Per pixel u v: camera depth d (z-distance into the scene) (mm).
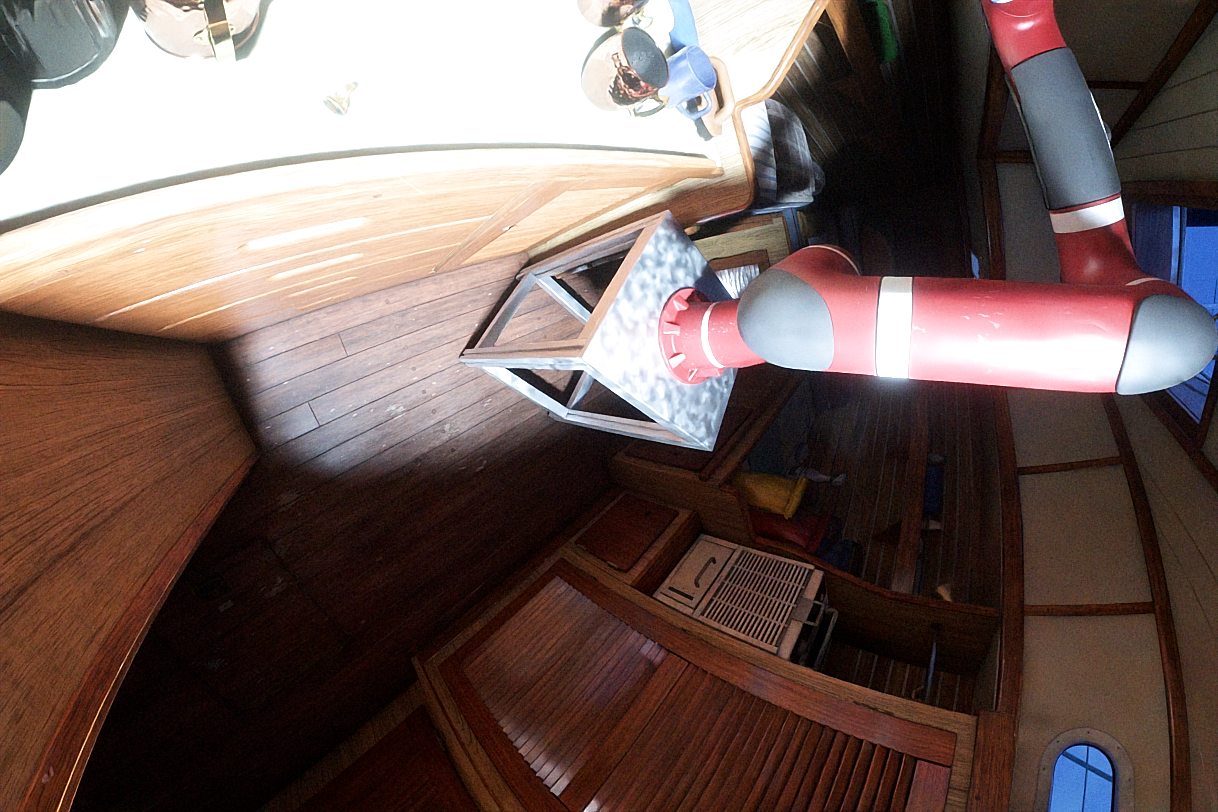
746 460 1278
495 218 551
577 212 717
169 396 243
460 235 540
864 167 1828
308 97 167
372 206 270
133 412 161
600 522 1200
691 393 755
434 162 235
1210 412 396
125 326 148
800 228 1615
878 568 1237
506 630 780
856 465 1632
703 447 797
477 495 963
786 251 1650
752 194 664
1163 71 388
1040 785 335
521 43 322
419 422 847
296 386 591
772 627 777
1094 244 295
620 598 860
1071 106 261
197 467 256
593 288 1414
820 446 1778
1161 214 621
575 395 1175
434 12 237
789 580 898
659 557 1004
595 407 1390
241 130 132
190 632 275
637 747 480
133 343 188
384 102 217
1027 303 246
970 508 1250
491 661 683
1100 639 490
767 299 378
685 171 562
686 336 681
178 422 247
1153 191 532
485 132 299
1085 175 276
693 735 498
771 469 1429
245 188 127
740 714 522
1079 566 643
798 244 1641
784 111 1043
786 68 546
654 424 899
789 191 1178
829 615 1029
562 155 341
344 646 555
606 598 866
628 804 378
